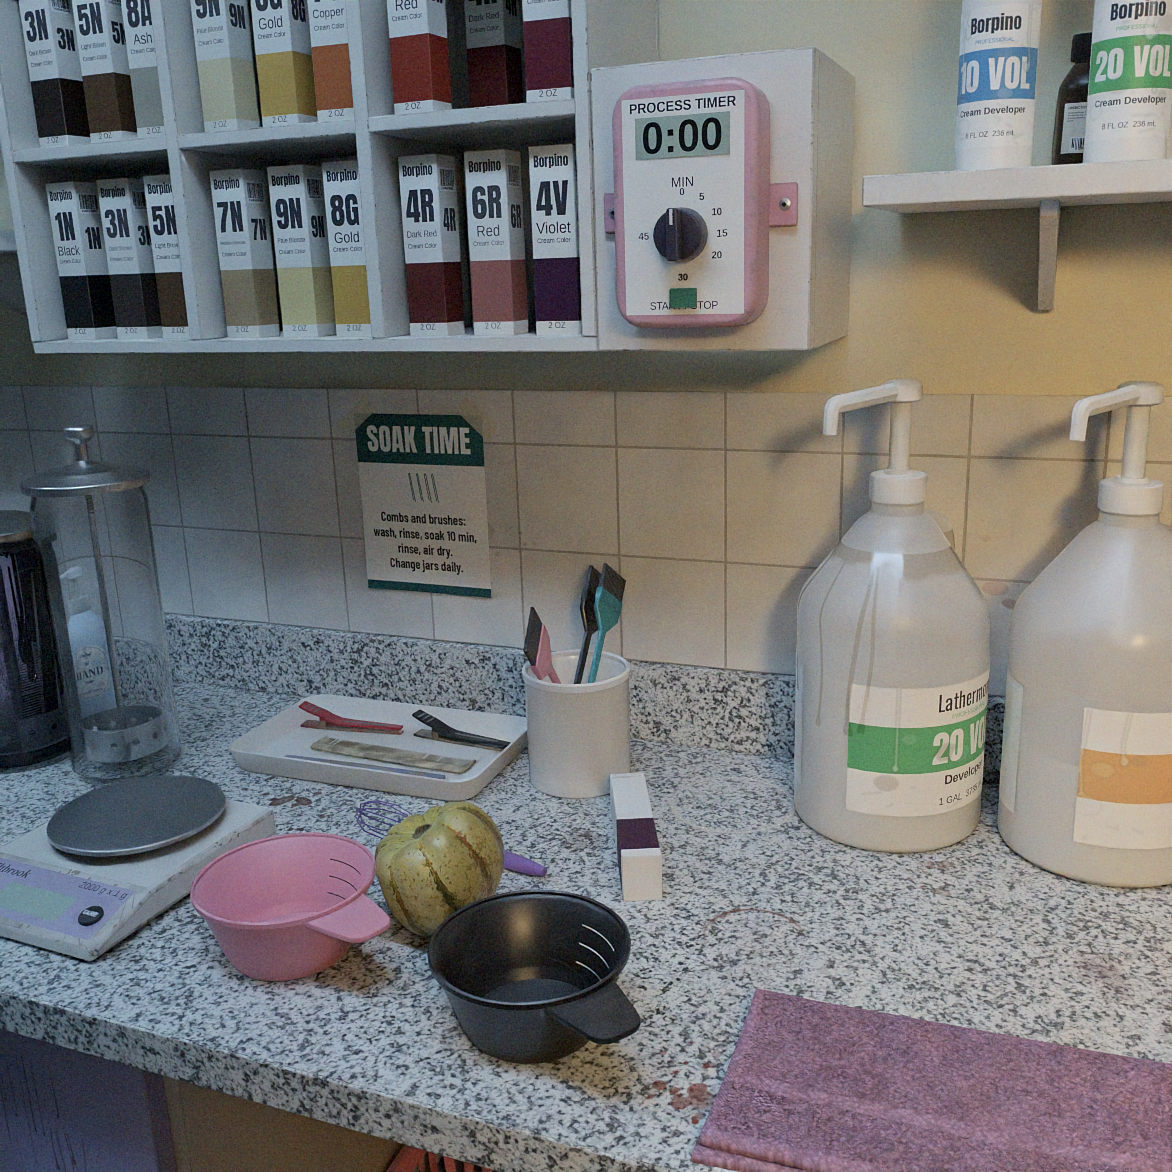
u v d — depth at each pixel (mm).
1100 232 926
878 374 1018
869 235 991
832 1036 706
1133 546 847
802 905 869
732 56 832
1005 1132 625
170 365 1304
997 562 1013
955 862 923
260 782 1111
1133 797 851
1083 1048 704
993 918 844
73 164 1129
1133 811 854
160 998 784
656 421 1097
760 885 899
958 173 770
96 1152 841
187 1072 746
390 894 813
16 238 1119
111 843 906
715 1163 621
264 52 997
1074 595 856
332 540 1272
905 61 946
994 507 1002
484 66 1005
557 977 782
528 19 900
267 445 1272
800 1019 721
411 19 936
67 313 1149
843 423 1032
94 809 965
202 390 1285
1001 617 1024
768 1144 621
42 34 1073
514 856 927
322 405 1232
